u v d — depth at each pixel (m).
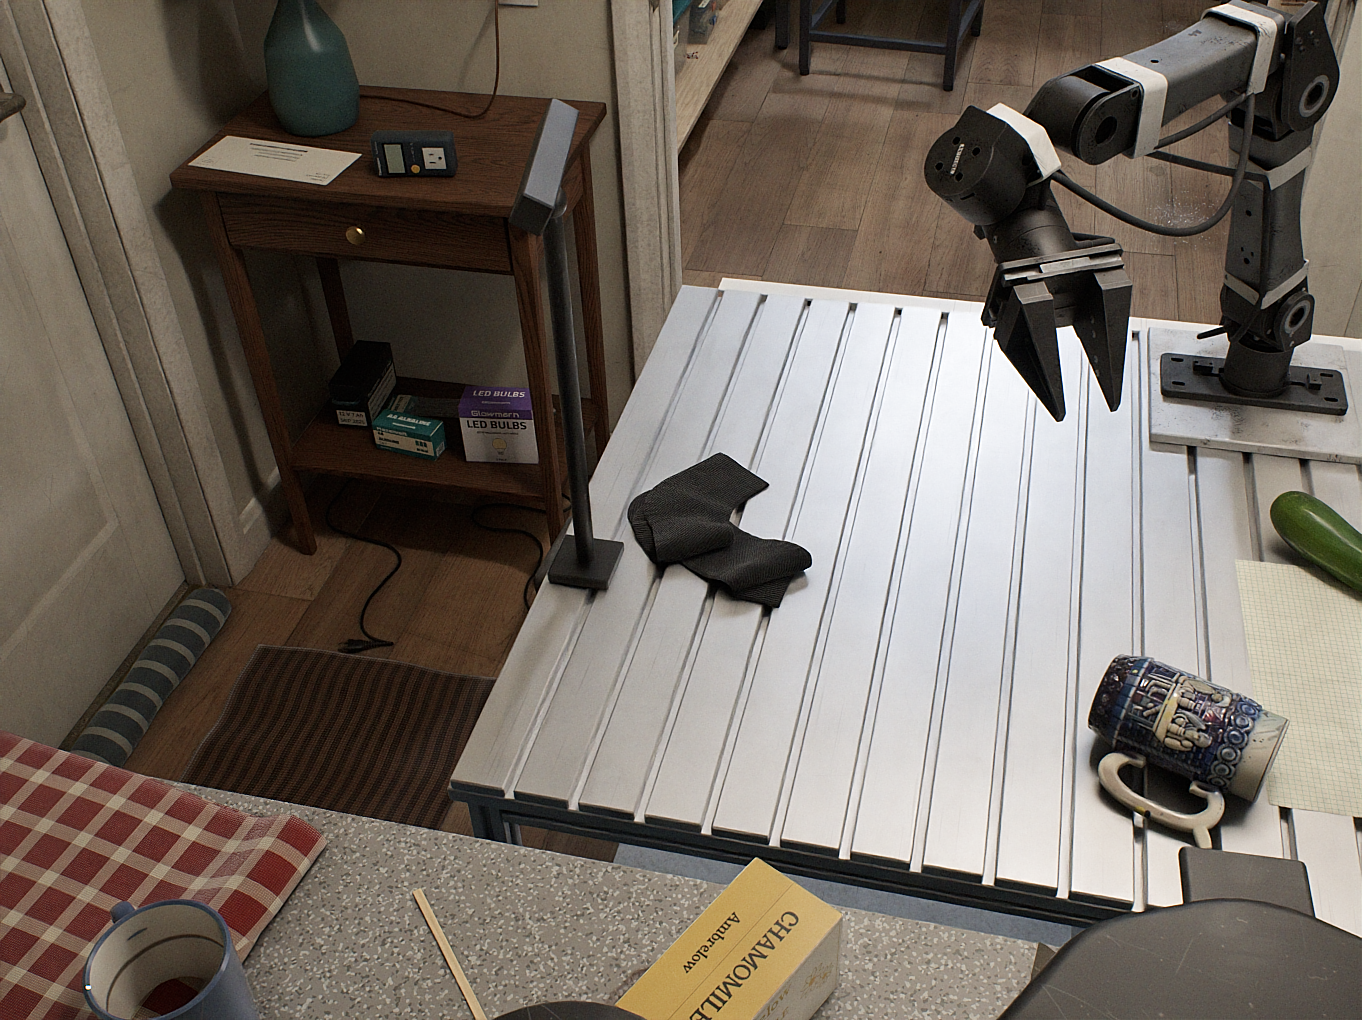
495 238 2.035
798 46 4.406
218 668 2.373
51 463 2.128
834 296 1.721
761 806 1.118
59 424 2.138
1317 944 0.504
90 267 2.110
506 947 0.898
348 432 2.518
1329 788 1.113
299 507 2.514
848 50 4.367
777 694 1.211
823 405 1.560
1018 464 1.447
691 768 1.150
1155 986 0.494
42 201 2.028
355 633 2.427
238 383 2.466
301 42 2.073
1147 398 1.529
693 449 1.485
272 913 0.912
